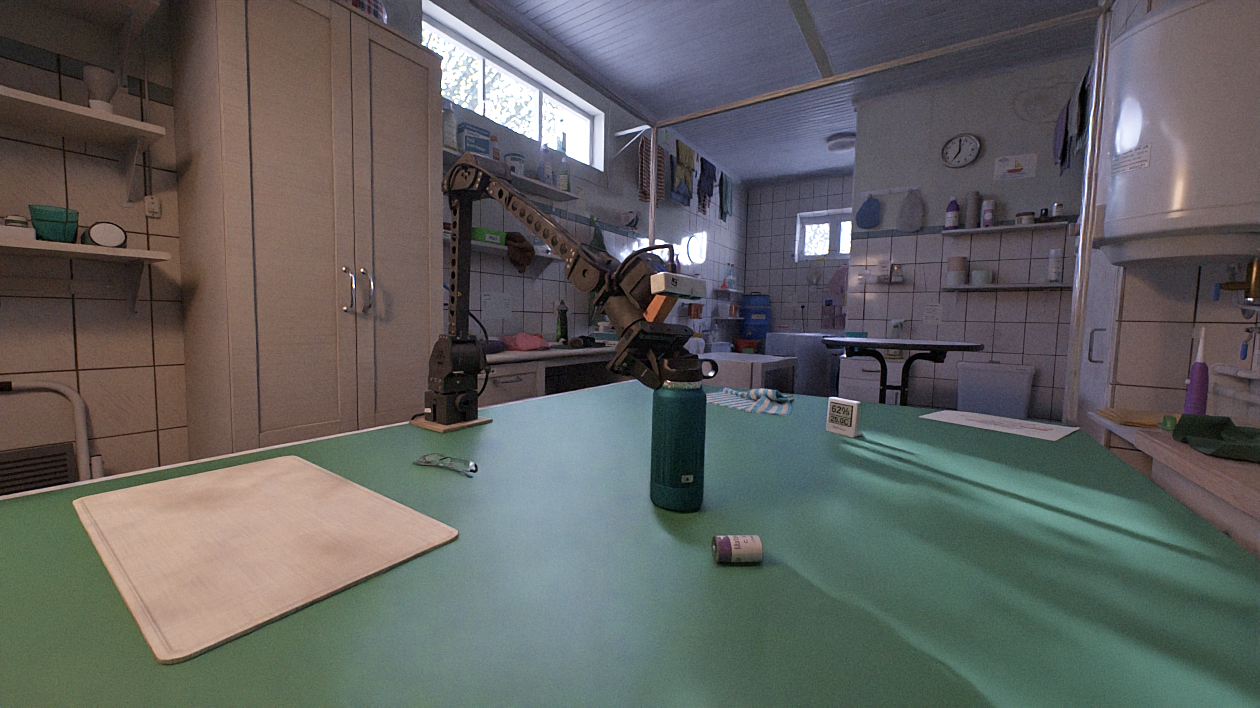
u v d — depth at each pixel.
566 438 0.942
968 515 0.603
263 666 0.323
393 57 1.561
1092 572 0.469
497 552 0.485
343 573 0.433
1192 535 0.558
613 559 0.475
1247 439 0.911
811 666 0.334
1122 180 1.156
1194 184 1.041
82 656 0.329
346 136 1.445
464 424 1.006
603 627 0.371
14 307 1.209
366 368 1.535
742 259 5.753
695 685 0.314
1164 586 0.447
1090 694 0.313
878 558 0.488
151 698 0.295
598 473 0.736
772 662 0.337
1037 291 2.919
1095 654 0.352
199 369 1.401
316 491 0.628
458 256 0.978
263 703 0.293
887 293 3.388
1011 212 2.974
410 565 0.456
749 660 0.338
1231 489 0.694
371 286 1.490
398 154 1.594
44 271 1.246
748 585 0.434
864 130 3.427
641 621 0.379
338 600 0.399
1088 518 0.602
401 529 0.523
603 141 3.271
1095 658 0.348
